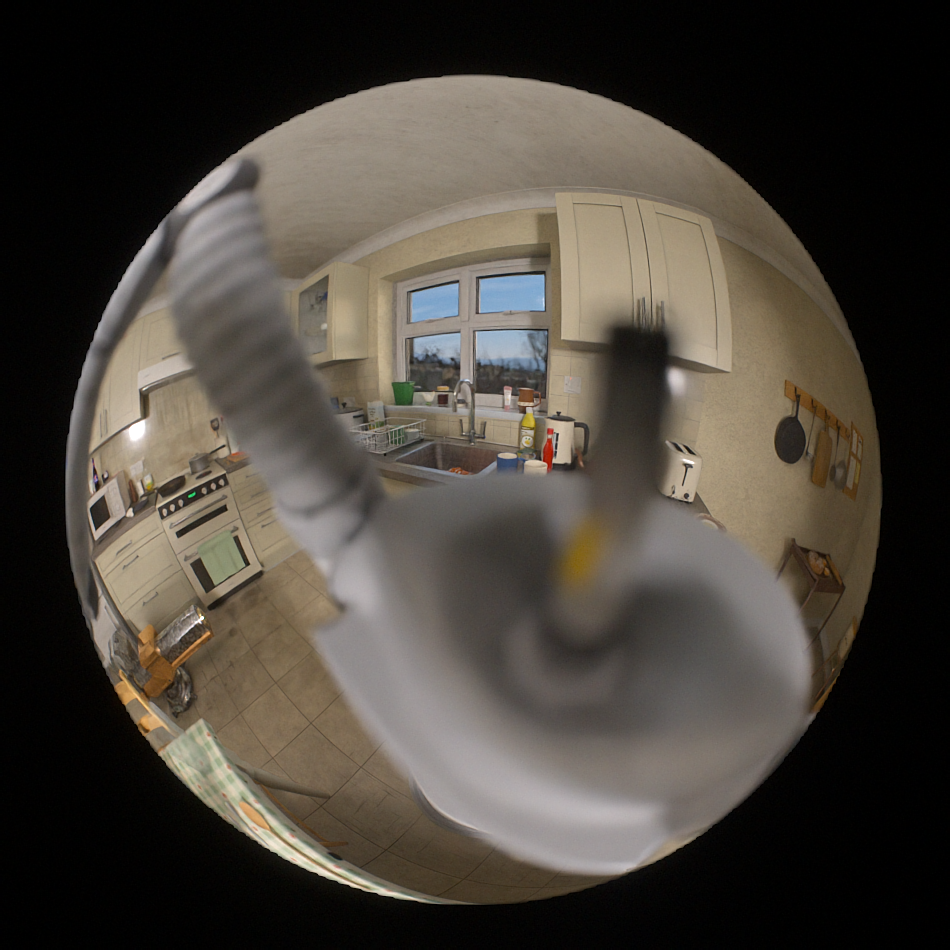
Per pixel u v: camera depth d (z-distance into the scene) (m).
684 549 0.142
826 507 0.485
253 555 1.471
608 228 0.580
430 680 0.135
